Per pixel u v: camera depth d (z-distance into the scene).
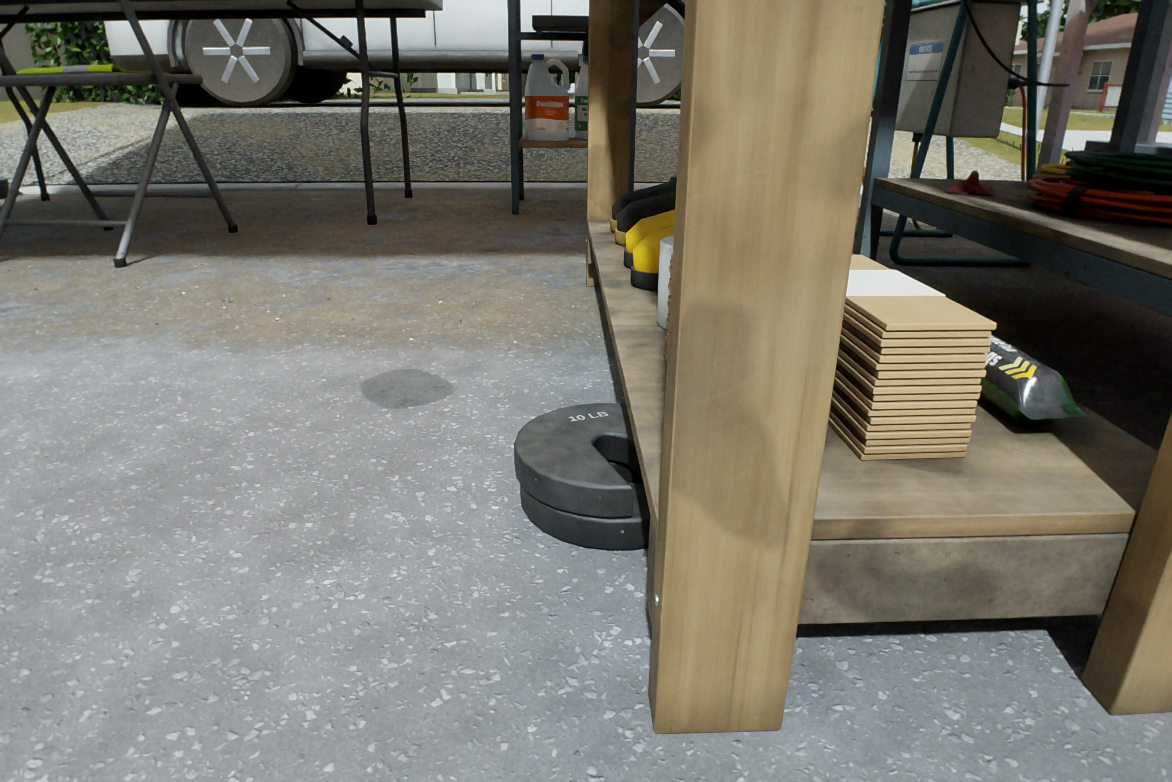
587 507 0.691
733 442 0.421
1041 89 4.053
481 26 5.034
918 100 1.959
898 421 0.552
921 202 1.418
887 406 0.546
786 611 0.467
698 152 0.361
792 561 0.453
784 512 0.440
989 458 0.569
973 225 1.237
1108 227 1.052
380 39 5.023
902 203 1.498
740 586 0.459
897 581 0.508
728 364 0.403
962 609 0.520
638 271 1.037
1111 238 0.967
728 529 0.443
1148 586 0.483
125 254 1.821
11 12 2.590
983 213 1.207
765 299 0.390
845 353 0.593
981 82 1.760
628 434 0.782
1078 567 0.510
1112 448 0.586
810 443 0.423
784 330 0.397
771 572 0.455
